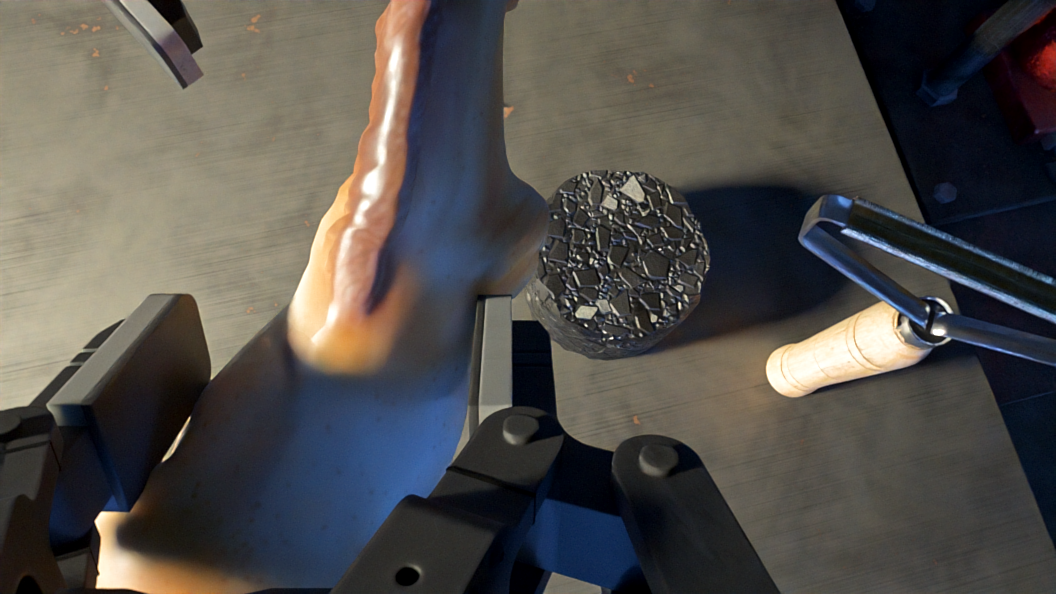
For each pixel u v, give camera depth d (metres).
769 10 0.494
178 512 0.115
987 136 0.666
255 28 0.467
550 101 0.465
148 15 0.169
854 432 0.417
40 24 0.459
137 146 0.440
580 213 0.376
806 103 0.476
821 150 0.466
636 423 0.411
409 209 0.119
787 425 0.415
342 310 0.123
